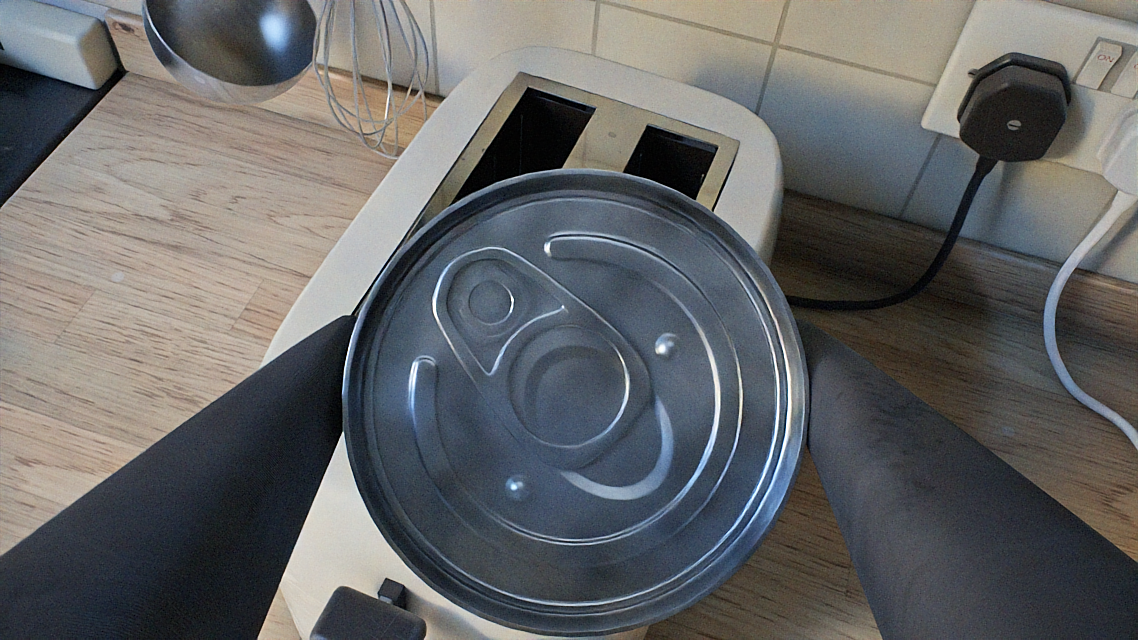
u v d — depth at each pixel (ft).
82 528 0.320
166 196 2.056
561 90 1.404
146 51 2.195
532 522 0.465
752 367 0.474
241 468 0.364
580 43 1.841
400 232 1.227
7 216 1.993
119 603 0.285
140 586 0.293
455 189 1.274
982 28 1.542
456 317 0.460
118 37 2.187
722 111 1.407
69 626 0.273
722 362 0.471
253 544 0.347
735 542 0.475
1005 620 0.285
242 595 0.334
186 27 1.761
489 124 1.351
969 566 0.310
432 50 1.966
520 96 1.391
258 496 0.360
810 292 2.028
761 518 0.472
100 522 0.323
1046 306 1.882
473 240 0.462
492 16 1.854
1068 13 1.488
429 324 0.461
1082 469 1.821
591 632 0.455
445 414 0.461
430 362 0.459
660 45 1.790
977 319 2.017
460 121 1.355
